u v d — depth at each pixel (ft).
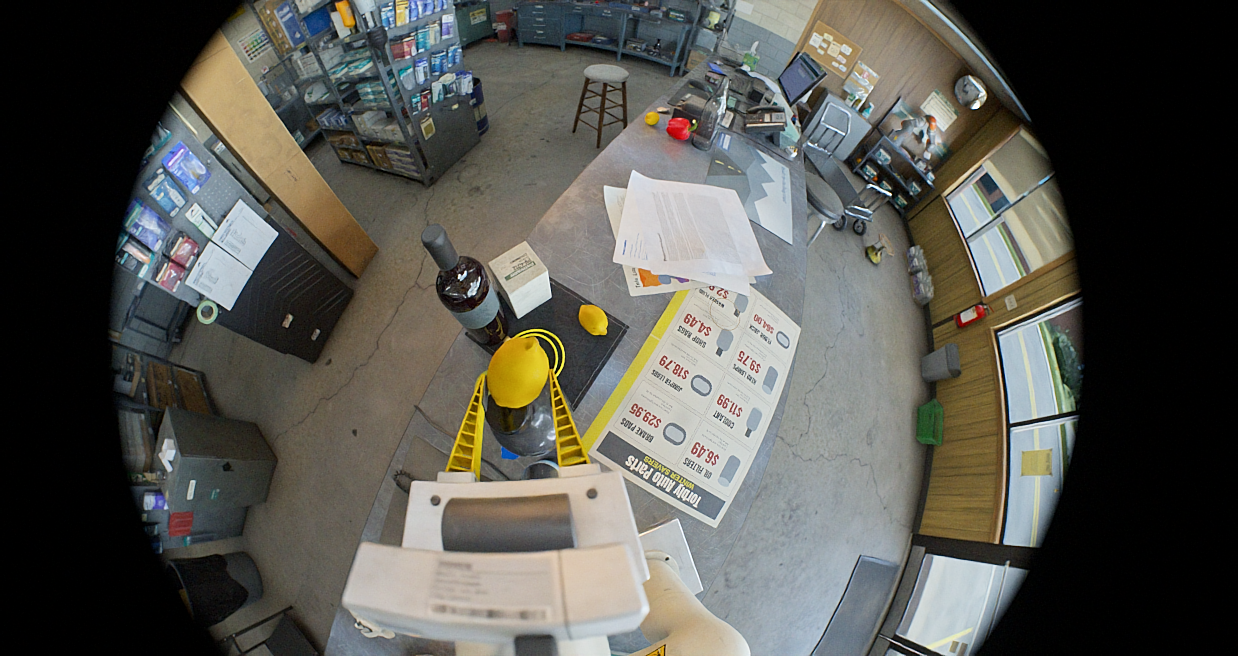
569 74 9.143
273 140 1.962
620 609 0.176
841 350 5.881
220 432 2.539
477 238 5.953
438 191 6.384
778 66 8.007
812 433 5.149
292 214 3.158
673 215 2.359
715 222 2.388
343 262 4.777
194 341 4.042
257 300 2.652
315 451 4.104
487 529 0.344
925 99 4.296
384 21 2.164
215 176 1.236
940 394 5.315
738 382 1.917
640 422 1.791
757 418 1.855
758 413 1.866
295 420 4.214
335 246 4.379
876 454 5.044
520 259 1.690
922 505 4.329
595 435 1.756
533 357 0.713
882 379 5.759
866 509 4.556
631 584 0.199
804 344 5.809
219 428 2.572
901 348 6.216
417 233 5.922
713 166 2.679
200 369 3.843
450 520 0.345
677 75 10.104
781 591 3.950
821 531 4.412
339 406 4.513
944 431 4.655
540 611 0.172
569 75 9.099
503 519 0.361
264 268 2.612
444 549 0.316
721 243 2.299
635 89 8.935
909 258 7.547
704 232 2.321
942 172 5.857
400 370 4.919
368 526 1.380
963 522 2.636
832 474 4.858
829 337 5.956
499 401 0.754
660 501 1.657
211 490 1.833
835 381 5.590
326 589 3.037
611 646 1.272
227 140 1.219
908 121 5.426
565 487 0.473
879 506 4.569
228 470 2.269
